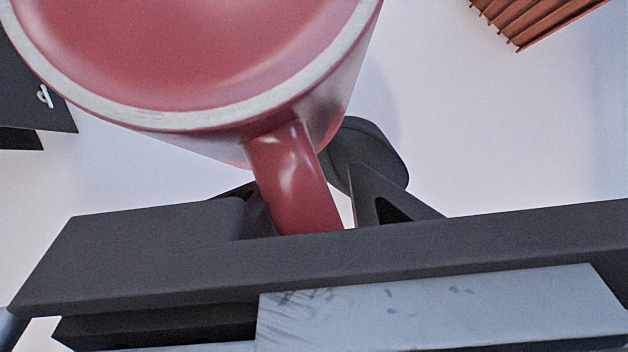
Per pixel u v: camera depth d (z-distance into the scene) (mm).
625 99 296
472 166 308
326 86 62
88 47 60
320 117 84
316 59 57
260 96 57
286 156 67
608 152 299
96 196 335
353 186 87
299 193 67
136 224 50
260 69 59
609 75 296
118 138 330
